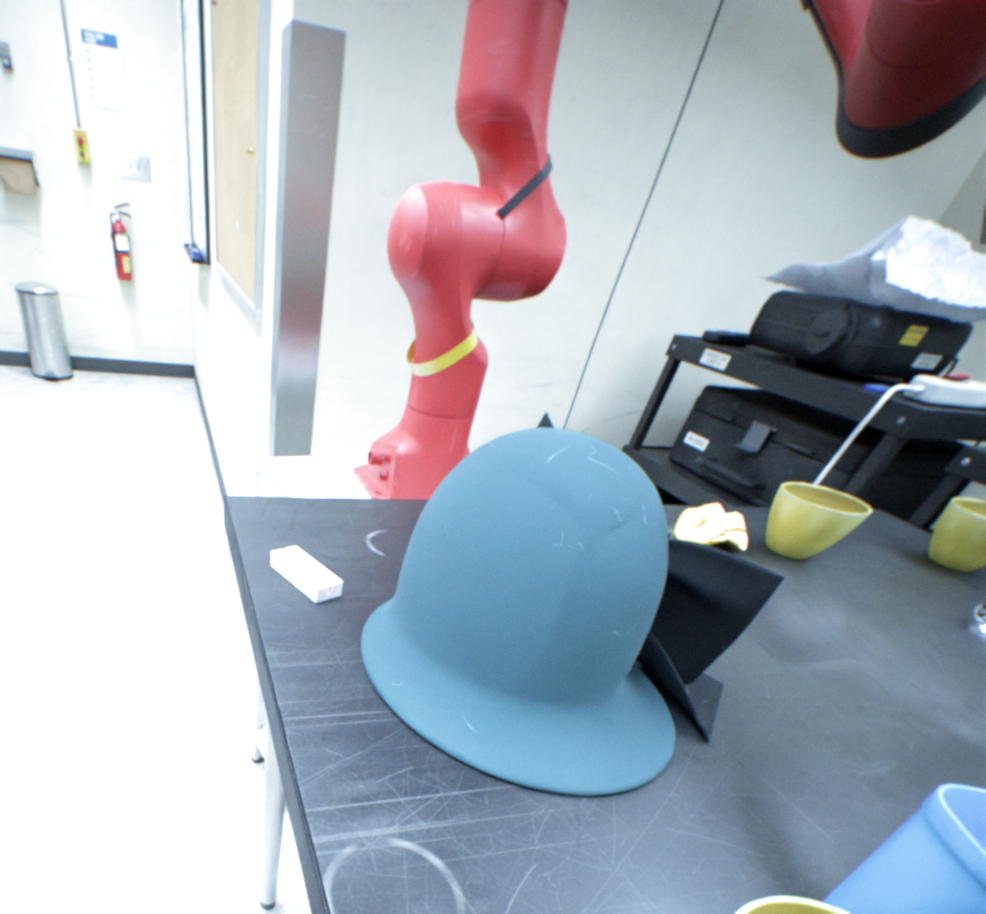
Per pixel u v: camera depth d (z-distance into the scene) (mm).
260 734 1461
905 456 1036
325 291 1180
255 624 477
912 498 1115
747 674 504
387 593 540
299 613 497
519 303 1276
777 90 1112
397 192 1094
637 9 992
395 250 694
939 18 374
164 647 1915
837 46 473
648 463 1382
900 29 390
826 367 1159
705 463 1264
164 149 3646
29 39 3224
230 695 1771
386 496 926
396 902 299
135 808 1416
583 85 1046
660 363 1443
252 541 589
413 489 897
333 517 657
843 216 1297
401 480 896
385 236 1138
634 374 1448
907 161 1247
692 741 426
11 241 3790
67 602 2048
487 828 342
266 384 1417
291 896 1285
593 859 334
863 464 959
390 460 907
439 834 335
